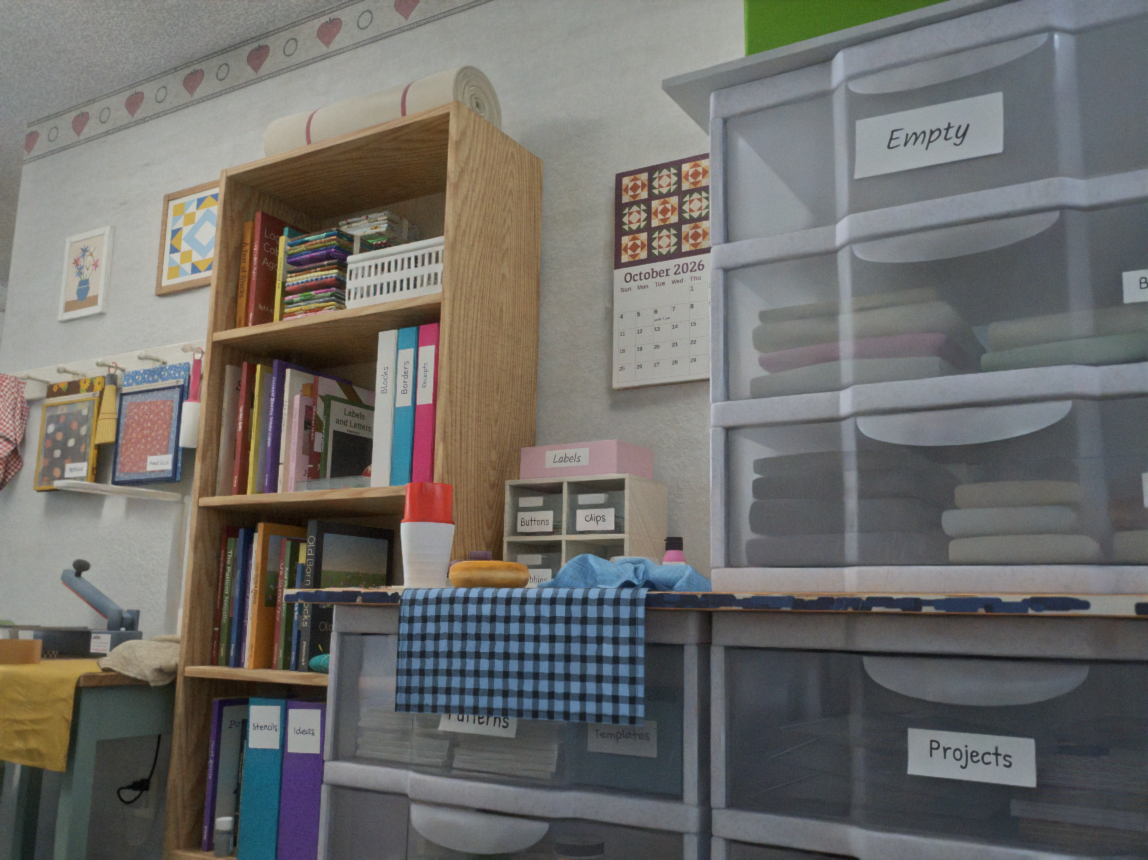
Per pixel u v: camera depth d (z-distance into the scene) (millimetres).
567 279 2052
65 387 2787
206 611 2055
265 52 2656
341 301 1989
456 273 1825
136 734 1994
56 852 1860
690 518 1831
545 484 1817
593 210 2047
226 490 2100
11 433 2869
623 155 2031
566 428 1997
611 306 1989
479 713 1184
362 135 1983
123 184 2889
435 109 1894
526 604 1176
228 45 2741
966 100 1071
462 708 1197
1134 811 925
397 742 1378
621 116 2048
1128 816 926
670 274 1907
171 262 2698
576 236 2058
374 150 2040
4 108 3121
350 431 2113
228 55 2734
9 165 3525
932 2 1159
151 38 2719
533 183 2070
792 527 1151
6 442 2869
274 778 1862
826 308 1180
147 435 2566
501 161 1975
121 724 1968
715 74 1216
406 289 1885
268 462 2040
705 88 1249
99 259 2866
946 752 980
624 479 1729
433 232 2229
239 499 1997
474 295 1867
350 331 2018
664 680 1808
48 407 2813
